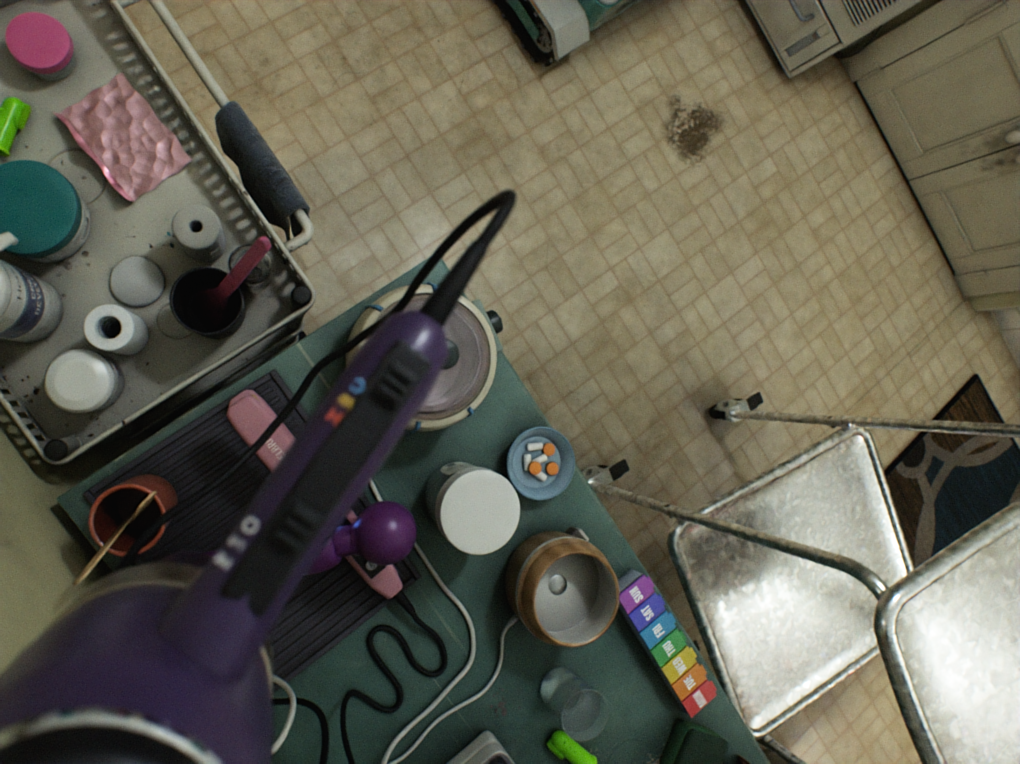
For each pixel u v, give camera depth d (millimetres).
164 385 691
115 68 684
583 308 1659
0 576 464
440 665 700
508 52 1618
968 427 1061
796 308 1838
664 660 745
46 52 634
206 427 637
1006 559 828
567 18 1491
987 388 2043
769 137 1827
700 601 1204
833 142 1891
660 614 748
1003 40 1578
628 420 1686
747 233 1799
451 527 612
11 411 610
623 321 1689
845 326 1885
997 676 816
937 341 1987
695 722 784
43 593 505
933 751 777
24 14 629
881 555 1334
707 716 789
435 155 1561
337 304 1489
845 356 1883
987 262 1893
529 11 1622
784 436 1817
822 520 1293
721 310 1770
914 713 773
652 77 1728
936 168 1857
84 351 621
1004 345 2068
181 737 172
